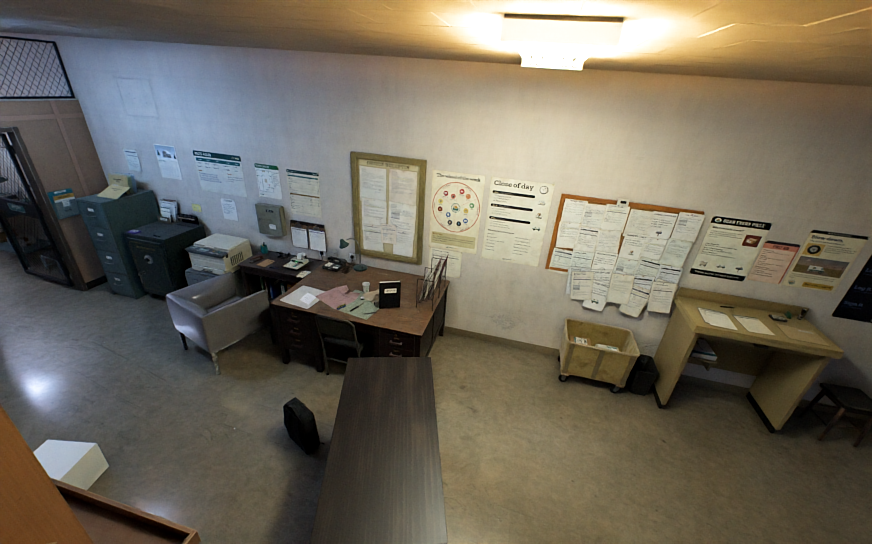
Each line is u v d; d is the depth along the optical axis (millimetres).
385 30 1721
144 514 1795
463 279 4266
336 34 2023
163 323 4434
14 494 1049
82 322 4346
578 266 3833
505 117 3413
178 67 4003
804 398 3869
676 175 3272
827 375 3706
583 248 3742
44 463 2543
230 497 2683
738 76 2712
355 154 3894
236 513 2588
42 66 4433
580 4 959
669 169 3265
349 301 3725
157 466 2852
